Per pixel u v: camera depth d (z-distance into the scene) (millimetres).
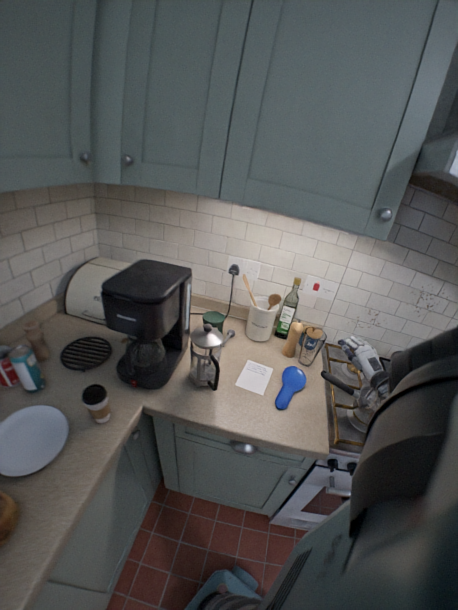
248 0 375
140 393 717
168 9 398
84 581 528
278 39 426
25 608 261
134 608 773
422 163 495
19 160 390
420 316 1069
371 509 113
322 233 950
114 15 400
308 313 1155
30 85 340
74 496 441
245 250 1036
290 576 155
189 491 1101
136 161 617
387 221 617
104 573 654
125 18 406
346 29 393
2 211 592
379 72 434
